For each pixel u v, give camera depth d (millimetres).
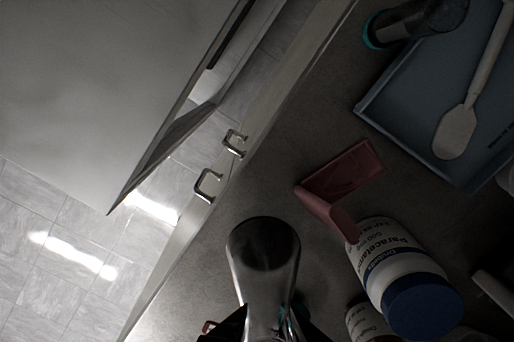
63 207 1371
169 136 540
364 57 280
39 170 302
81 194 310
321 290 368
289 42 1124
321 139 306
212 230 344
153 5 251
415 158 311
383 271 260
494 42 247
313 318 383
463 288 363
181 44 261
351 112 297
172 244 739
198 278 366
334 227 247
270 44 1127
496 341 354
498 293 315
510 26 243
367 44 272
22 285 1522
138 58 265
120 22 256
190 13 253
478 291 364
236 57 1003
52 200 1360
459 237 340
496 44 246
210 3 250
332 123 301
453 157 286
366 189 323
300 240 346
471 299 369
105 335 1623
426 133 282
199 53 263
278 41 1123
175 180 1316
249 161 315
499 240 341
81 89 275
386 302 245
